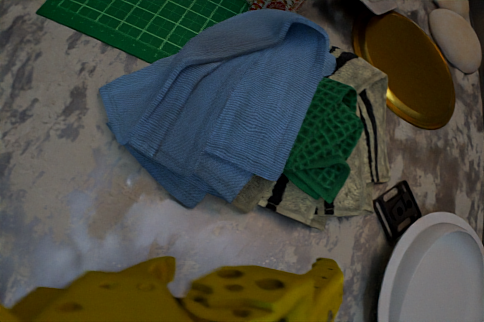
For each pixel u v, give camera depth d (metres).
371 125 0.306
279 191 0.274
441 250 0.320
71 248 0.225
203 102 0.236
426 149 0.365
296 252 0.281
